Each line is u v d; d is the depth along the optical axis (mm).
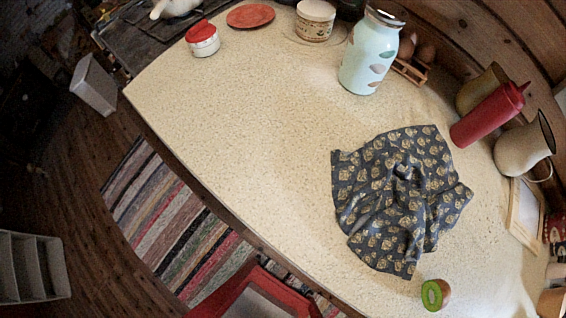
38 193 1114
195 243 1083
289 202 293
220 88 352
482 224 278
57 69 1418
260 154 314
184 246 1075
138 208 1131
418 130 327
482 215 283
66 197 1127
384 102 349
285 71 365
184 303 968
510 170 270
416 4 328
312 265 267
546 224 242
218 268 1045
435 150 309
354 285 257
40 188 1131
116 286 961
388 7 197
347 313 974
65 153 1249
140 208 1132
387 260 264
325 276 262
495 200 292
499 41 228
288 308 768
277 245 275
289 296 817
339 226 284
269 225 283
